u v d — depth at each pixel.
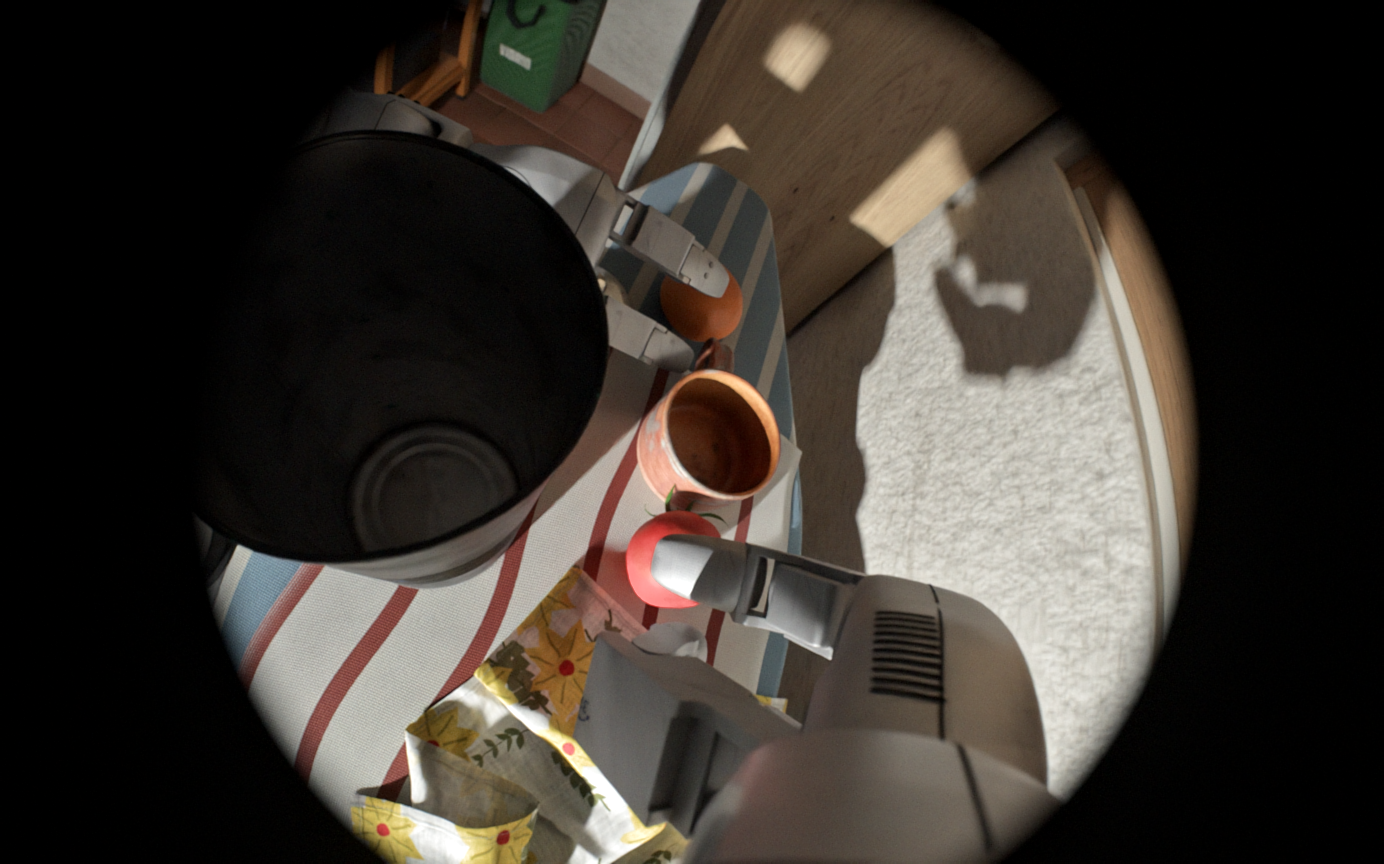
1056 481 0.258
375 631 0.218
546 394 0.166
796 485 0.378
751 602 0.158
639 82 1.611
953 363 0.389
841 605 0.128
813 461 0.527
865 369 0.516
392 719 0.209
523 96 1.440
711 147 0.527
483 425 0.258
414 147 0.098
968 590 0.281
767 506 0.356
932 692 0.060
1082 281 0.293
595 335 0.108
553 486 0.285
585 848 0.209
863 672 0.066
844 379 0.549
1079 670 0.198
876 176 0.495
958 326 0.403
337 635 0.209
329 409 0.176
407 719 0.213
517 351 0.169
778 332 0.423
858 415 0.488
